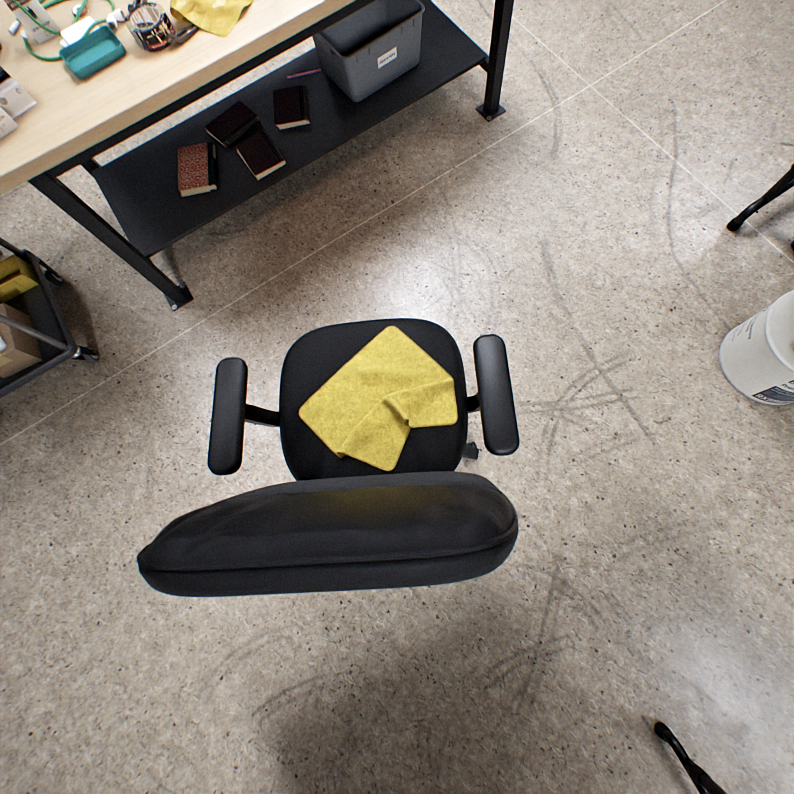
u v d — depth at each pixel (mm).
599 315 1676
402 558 481
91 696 1452
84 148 1158
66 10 1265
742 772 1258
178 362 1770
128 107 1141
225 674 1435
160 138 1829
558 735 1314
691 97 1926
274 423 1177
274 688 1412
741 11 2034
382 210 1894
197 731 1397
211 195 1722
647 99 1944
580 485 1508
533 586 1432
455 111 2016
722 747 1276
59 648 1502
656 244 1740
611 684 1339
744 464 1483
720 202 1769
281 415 1141
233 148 1781
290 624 1461
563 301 1704
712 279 1679
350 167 1975
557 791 1278
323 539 508
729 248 1709
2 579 1585
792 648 1329
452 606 1436
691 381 1576
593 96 1974
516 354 1660
